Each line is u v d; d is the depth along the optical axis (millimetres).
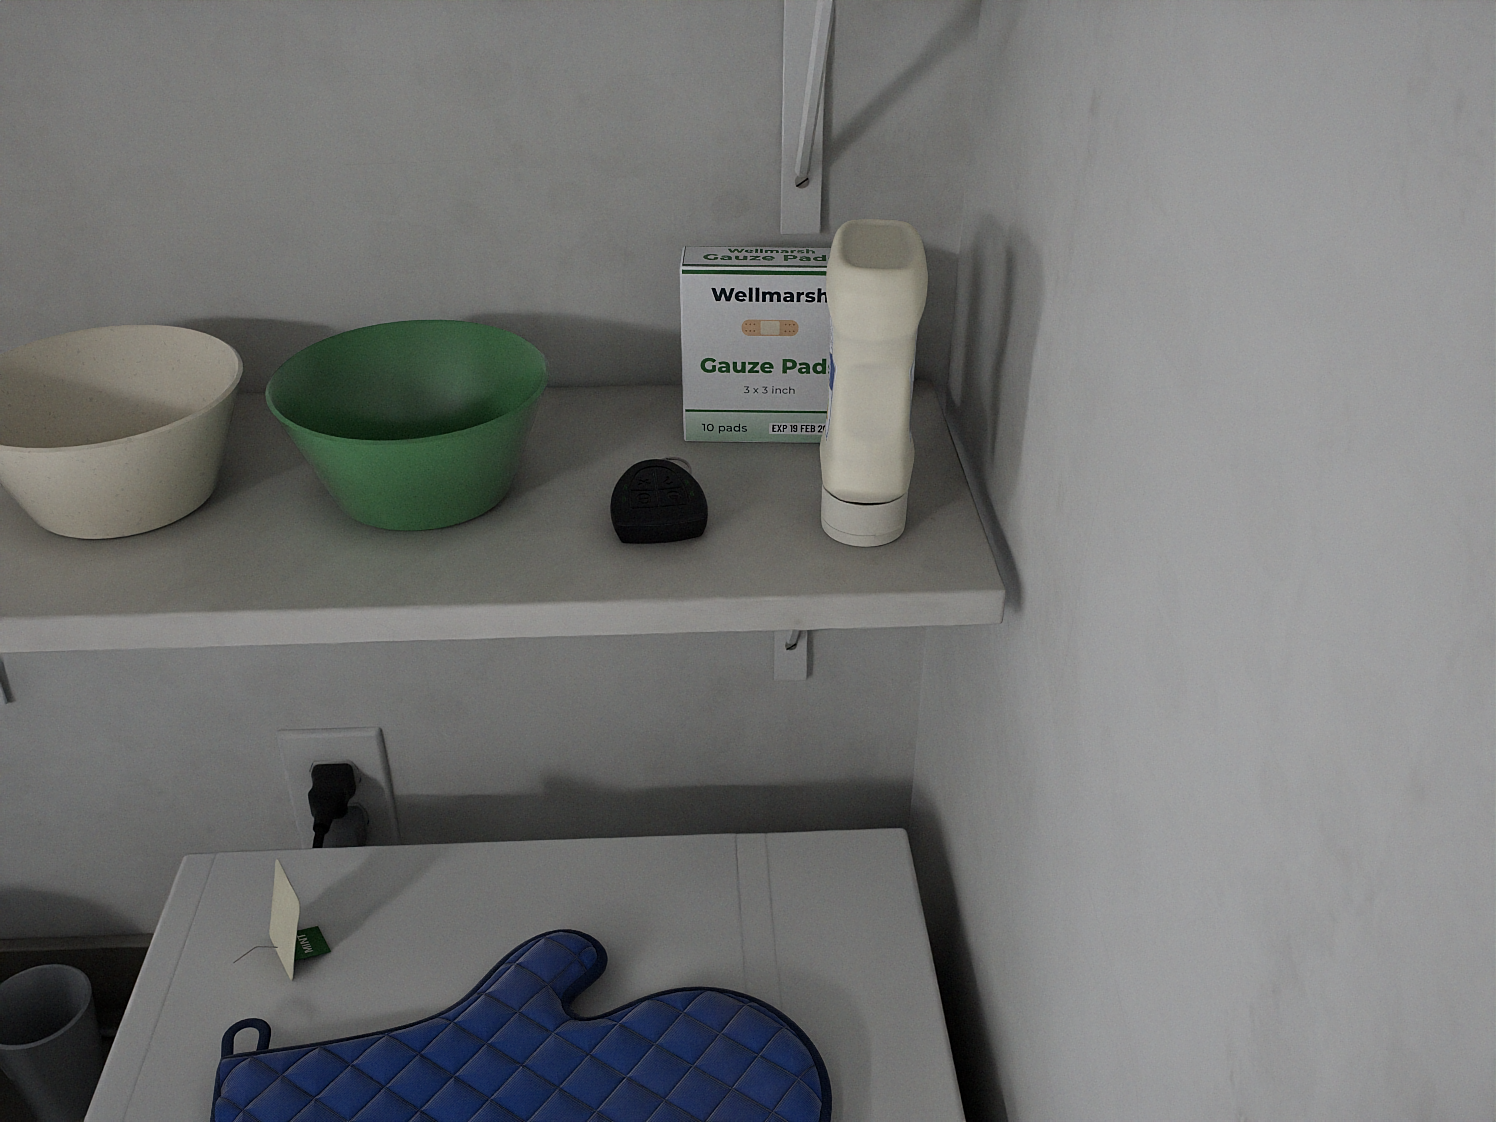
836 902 845
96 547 697
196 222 781
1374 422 334
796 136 767
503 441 688
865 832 894
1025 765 688
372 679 957
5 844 1018
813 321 747
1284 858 391
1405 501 321
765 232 803
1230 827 430
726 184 787
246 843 1031
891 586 673
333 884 855
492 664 956
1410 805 322
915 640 965
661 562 689
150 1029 767
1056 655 625
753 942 820
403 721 978
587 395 833
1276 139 384
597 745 999
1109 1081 563
